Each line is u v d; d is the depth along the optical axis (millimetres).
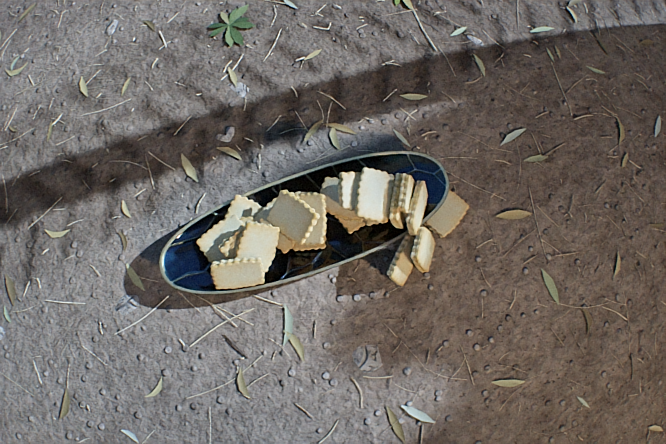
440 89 775
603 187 731
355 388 649
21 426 619
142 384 645
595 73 794
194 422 632
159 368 652
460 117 761
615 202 724
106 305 675
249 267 617
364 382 651
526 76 787
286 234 634
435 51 796
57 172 732
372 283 689
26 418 623
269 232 628
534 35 813
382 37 802
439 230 698
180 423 631
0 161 739
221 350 661
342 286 688
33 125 757
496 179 733
